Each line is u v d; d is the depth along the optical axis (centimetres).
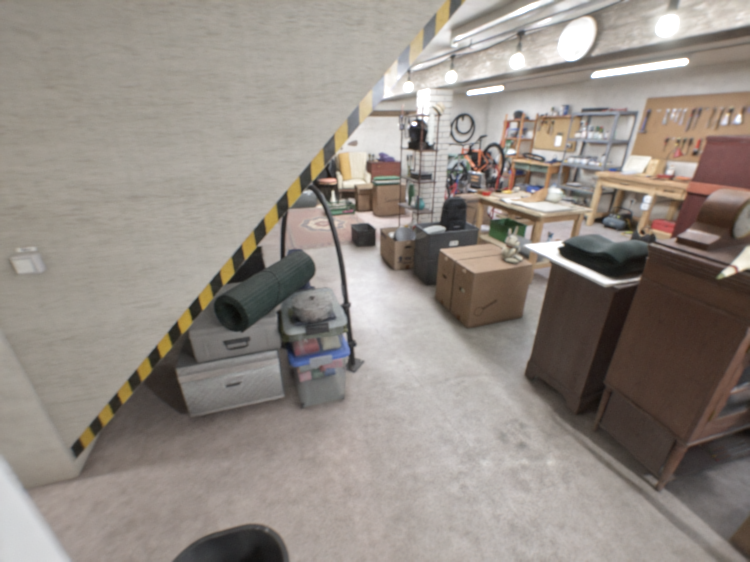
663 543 145.6
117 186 132.3
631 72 517.7
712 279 132.8
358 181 792.4
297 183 151.8
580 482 170.5
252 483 171.1
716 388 135.9
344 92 142.9
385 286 376.3
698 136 475.4
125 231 139.2
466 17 240.2
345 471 176.7
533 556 141.6
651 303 156.3
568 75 546.2
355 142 826.0
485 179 597.1
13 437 157.1
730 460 180.9
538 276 397.9
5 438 156.2
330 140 148.7
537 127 741.8
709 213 142.8
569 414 210.1
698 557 140.9
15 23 107.2
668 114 506.1
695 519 154.3
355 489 168.0
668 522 153.2
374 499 163.5
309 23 129.9
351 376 243.0
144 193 135.9
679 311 145.5
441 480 171.9
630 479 171.7
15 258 127.9
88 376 158.2
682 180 465.0
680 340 146.4
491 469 177.2
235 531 124.7
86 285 142.8
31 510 18.0
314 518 155.8
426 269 370.5
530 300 344.5
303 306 188.3
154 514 157.9
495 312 300.3
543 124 725.4
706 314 136.1
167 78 123.7
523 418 207.5
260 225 154.2
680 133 495.0
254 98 134.2
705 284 135.3
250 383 203.4
